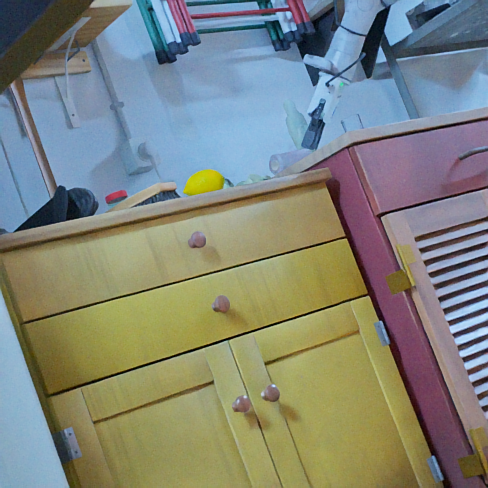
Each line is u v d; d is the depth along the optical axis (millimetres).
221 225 2355
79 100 2817
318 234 2505
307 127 2877
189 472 2127
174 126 2965
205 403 2197
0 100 2685
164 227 2269
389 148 2615
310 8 3416
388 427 2449
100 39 2916
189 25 2928
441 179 2686
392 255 2542
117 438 2063
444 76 3683
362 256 2587
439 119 2743
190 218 2314
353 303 2499
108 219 2182
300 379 2352
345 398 2405
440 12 3529
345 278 2510
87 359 2074
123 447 2064
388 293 2553
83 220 2149
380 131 2607
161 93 2976
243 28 3195
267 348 2321
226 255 2337
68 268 2112
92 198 2271
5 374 1772
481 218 2728
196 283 2271
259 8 3252
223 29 3148
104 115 2846
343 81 2834
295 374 2348
